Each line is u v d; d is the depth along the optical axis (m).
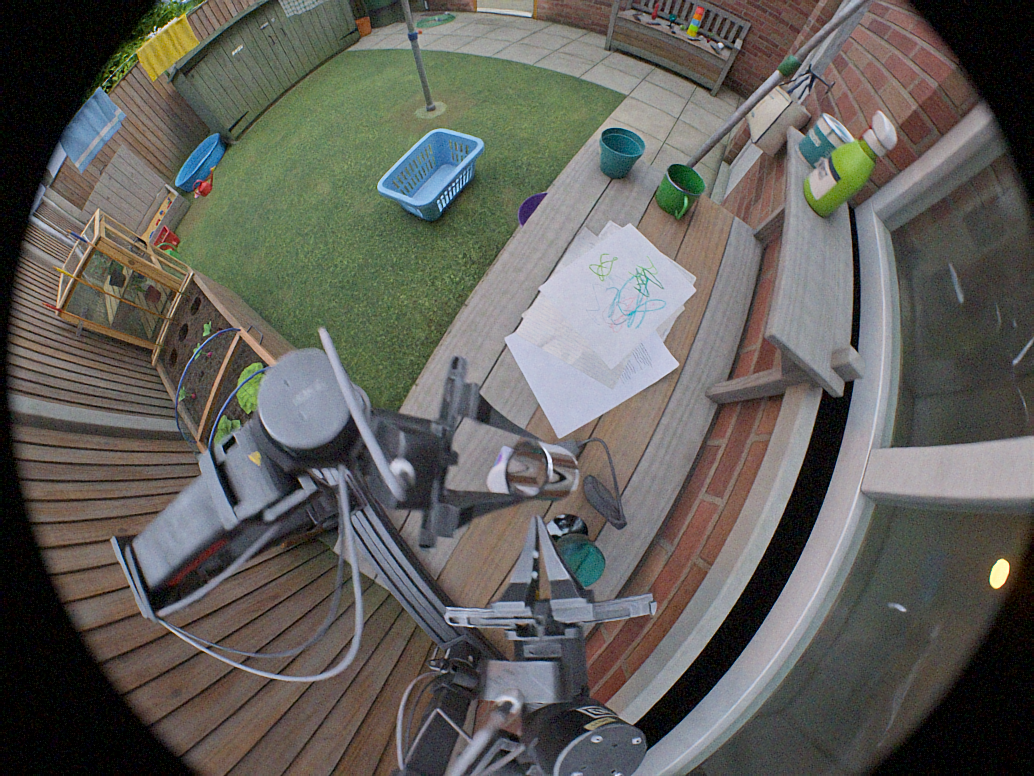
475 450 0.570
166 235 1.388
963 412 0.499
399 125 1.752
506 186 1.644
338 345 1.455
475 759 0.118
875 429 0.262
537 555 0.230
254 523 0.160
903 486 0.178
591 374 0.598
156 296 0.990
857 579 0.706
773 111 0.600
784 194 0.654
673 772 0.164
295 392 0.152
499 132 1.735
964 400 0.505
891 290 0.307
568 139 1.737
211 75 0.945
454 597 0.515
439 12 2.277
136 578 0.077
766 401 0.459
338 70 1.986
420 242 1.566
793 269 0.297
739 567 0.289
